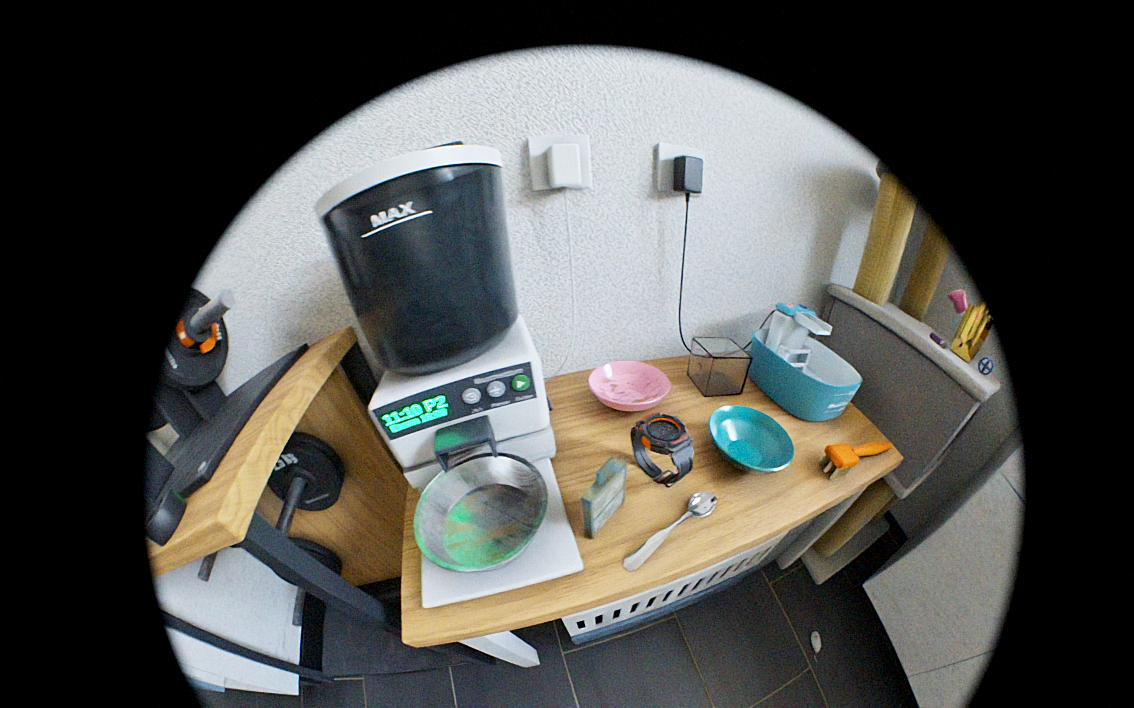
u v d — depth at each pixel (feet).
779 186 0.934
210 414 0.656
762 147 0.741
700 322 1.668
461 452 1.092
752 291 1.535
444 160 0.372
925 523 1.909
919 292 1.157
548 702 1.950
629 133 0.716
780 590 2.360
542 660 2.170
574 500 1.128
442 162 0.373
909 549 1.469
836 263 1.373
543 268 1.210
